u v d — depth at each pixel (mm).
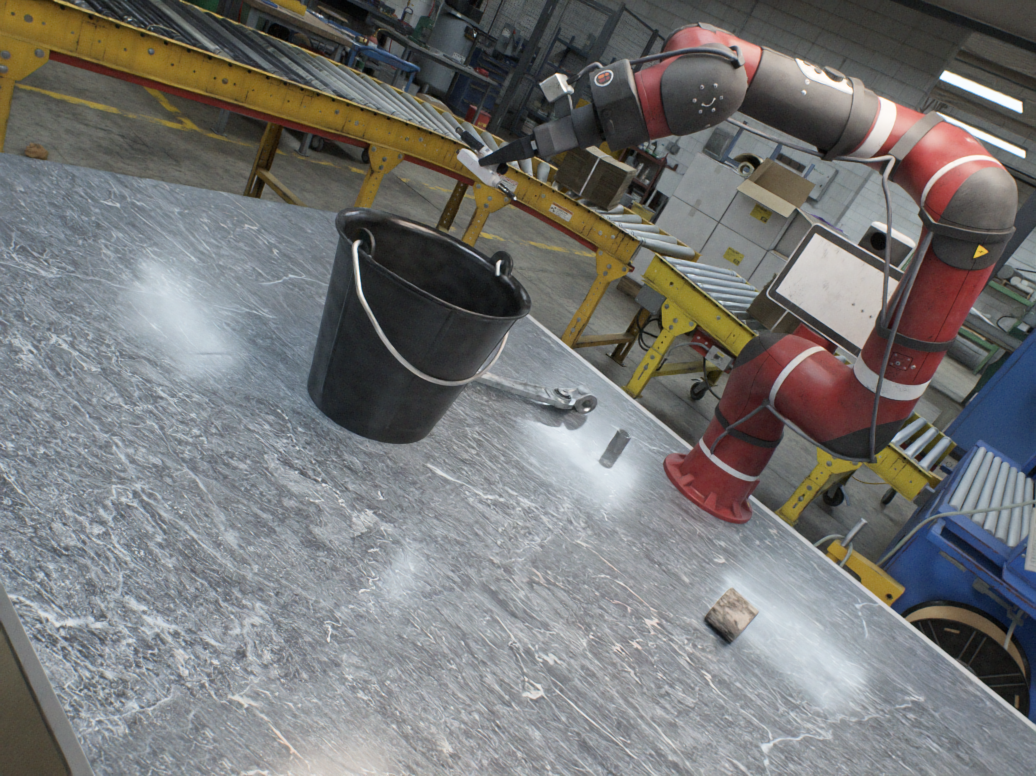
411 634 772
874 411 1081
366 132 3140
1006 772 1112
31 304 939
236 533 774
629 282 6282
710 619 1048
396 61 5426
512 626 857
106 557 675
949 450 3818
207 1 6647
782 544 1428
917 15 9152
